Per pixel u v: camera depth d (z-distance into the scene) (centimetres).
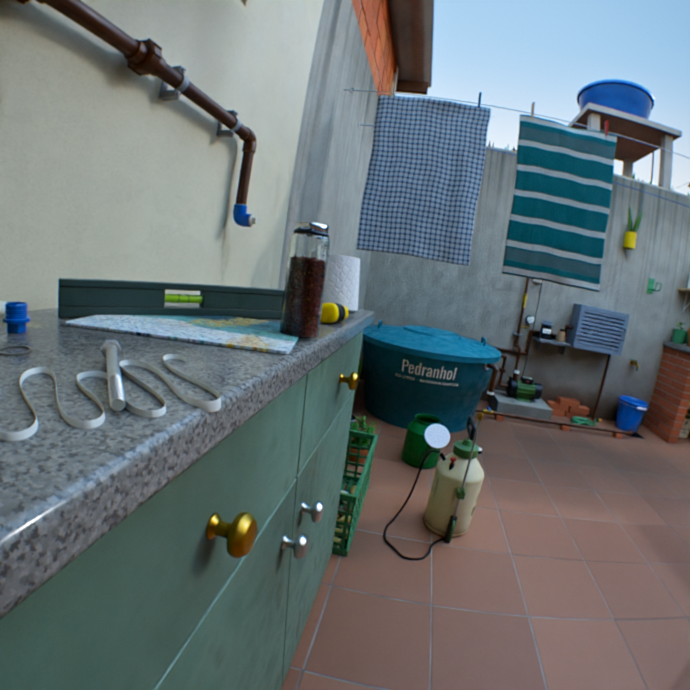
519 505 153.4
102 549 13.7
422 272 302.8
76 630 11.7
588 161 132.7
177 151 57.5
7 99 26.1
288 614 55.0
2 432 11.3
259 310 51.5
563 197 137.3
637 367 273.6
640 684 62.9
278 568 44.9
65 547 9.6
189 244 67.9
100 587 13.4
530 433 245.5
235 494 28.5
